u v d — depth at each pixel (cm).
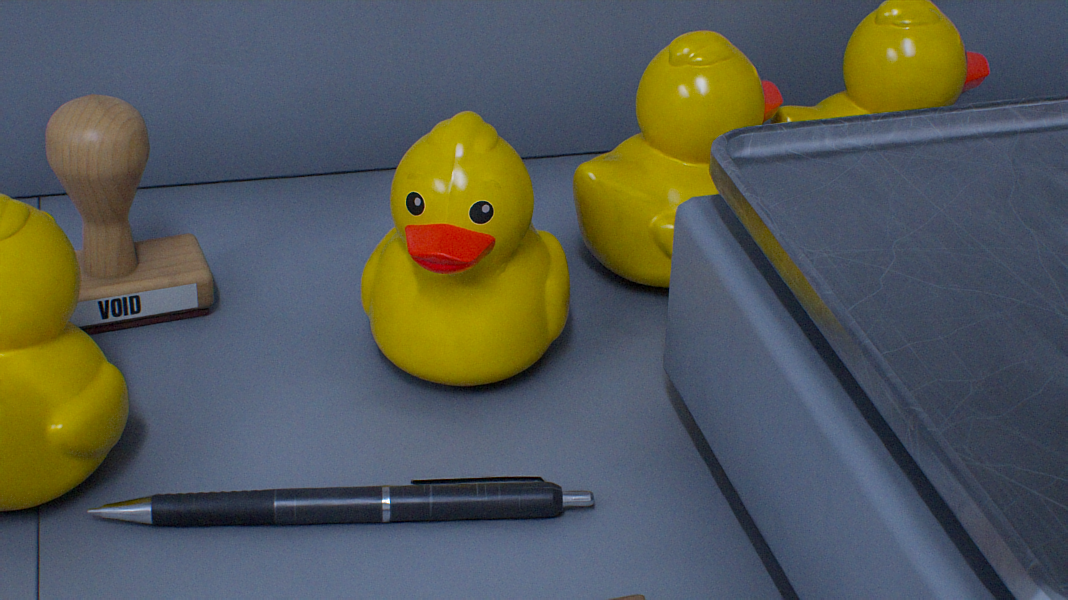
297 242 65.7
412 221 55.2
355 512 52.2
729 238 52.0
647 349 60.7
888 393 42.5
